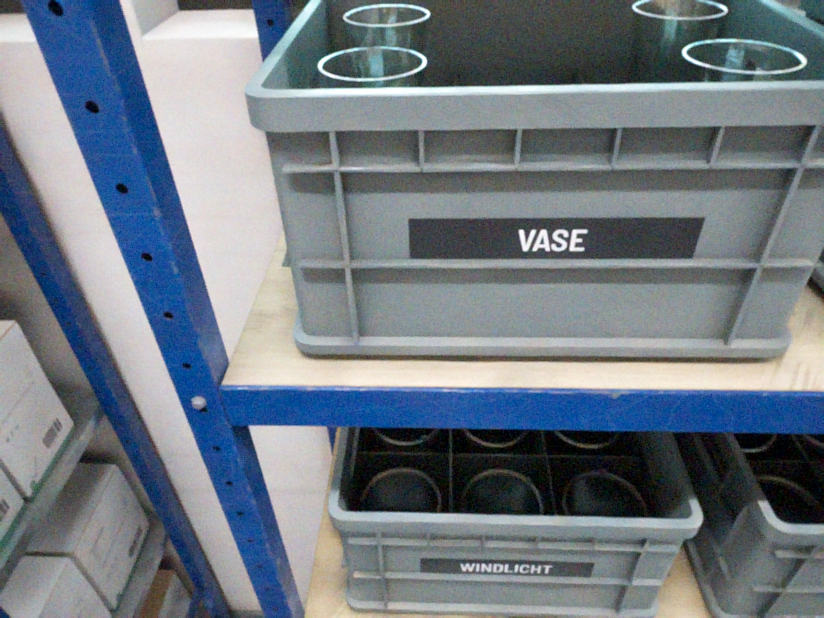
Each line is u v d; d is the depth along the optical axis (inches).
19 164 33.85
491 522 24.74
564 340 18.58
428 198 15.80
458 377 18.69
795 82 13.58
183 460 50.54
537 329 18.47
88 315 39.62
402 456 31.54
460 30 23.46
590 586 28.23
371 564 27.83
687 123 13.94
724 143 14.53
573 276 17.17
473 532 25.20
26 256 35.38
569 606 29.55
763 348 18.15
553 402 18.38
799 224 15.82
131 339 41.99
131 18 28.74
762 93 13.45
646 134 14.47
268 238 36.24
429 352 18.84
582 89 13.66
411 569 27.96
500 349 18.63
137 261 15.65
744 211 15.65
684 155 14.76
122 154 13.76
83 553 43.88
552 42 23.59
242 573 62.29
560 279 17.25
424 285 17.59
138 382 44.73
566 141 14.66
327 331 18.89
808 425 18.53
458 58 24.12
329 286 17.77
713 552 29.84
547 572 27.56
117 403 43.32
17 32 30.66
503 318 18.25
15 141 32.98
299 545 58.34
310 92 14.05
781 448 32.57
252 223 35.62
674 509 26.72
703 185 15.24
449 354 18.86
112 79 12.72
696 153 14.72
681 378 18.38
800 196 15.32
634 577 26.97
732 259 16.54
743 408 18.19
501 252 16.74
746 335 18.26
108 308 40.29
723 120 13.87
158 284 16.10
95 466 48.46
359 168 15.04
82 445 41.39
